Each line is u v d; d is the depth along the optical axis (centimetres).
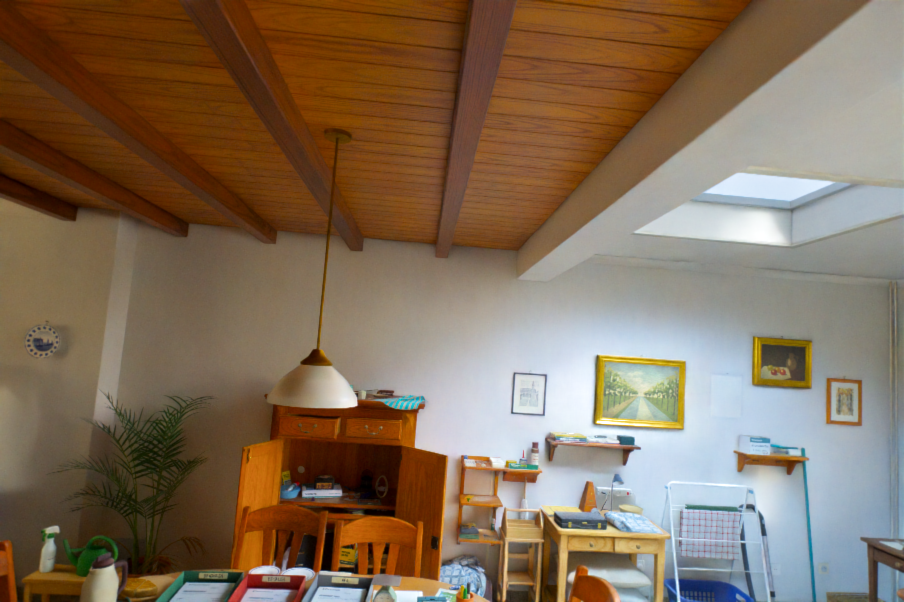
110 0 135.8
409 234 380.8
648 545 345.8
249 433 385.2
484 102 154.0
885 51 98.7
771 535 406.3
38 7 140.9
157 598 208.3
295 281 397.1
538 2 125.3
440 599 213.5
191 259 393.0
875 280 427.4
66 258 363.6
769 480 410.0
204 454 381.7
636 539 345.6
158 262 391.1
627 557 397.0
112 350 371.5
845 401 418.6
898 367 424.3
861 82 109.4
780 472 411.1
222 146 233.0
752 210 337.4
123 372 382.6
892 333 427.8
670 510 365.1
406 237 391.4
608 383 405.1
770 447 412.3
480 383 400.4
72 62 165.0
